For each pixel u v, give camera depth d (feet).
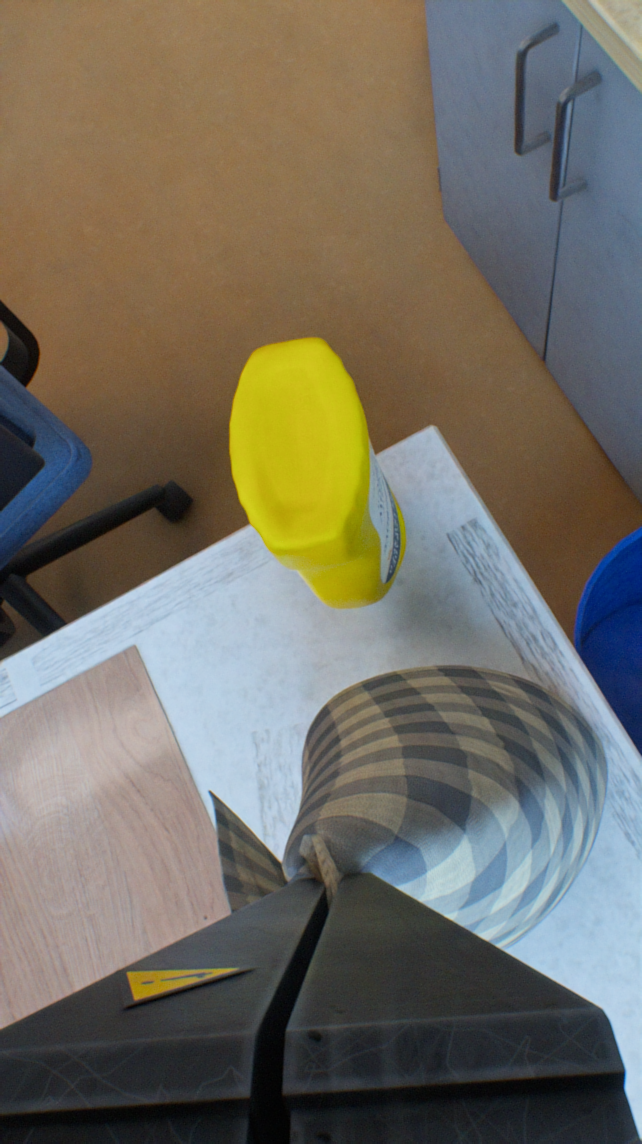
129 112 5.374
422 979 0.260
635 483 3.754
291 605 1.744
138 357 4.863
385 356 4.587
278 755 1.664
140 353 4.868
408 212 4.810
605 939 1.478
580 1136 0.197
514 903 0.898
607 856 1.513
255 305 4.820
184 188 5.134
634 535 3.064
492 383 4.435
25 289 5.137
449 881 0.674
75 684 1.774
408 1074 0.208
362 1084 0.207
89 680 1.771
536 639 1.637
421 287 4.664
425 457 1.780
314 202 4.941
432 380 4.500
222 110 5.247
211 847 1.633
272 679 1.708
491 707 1.167
